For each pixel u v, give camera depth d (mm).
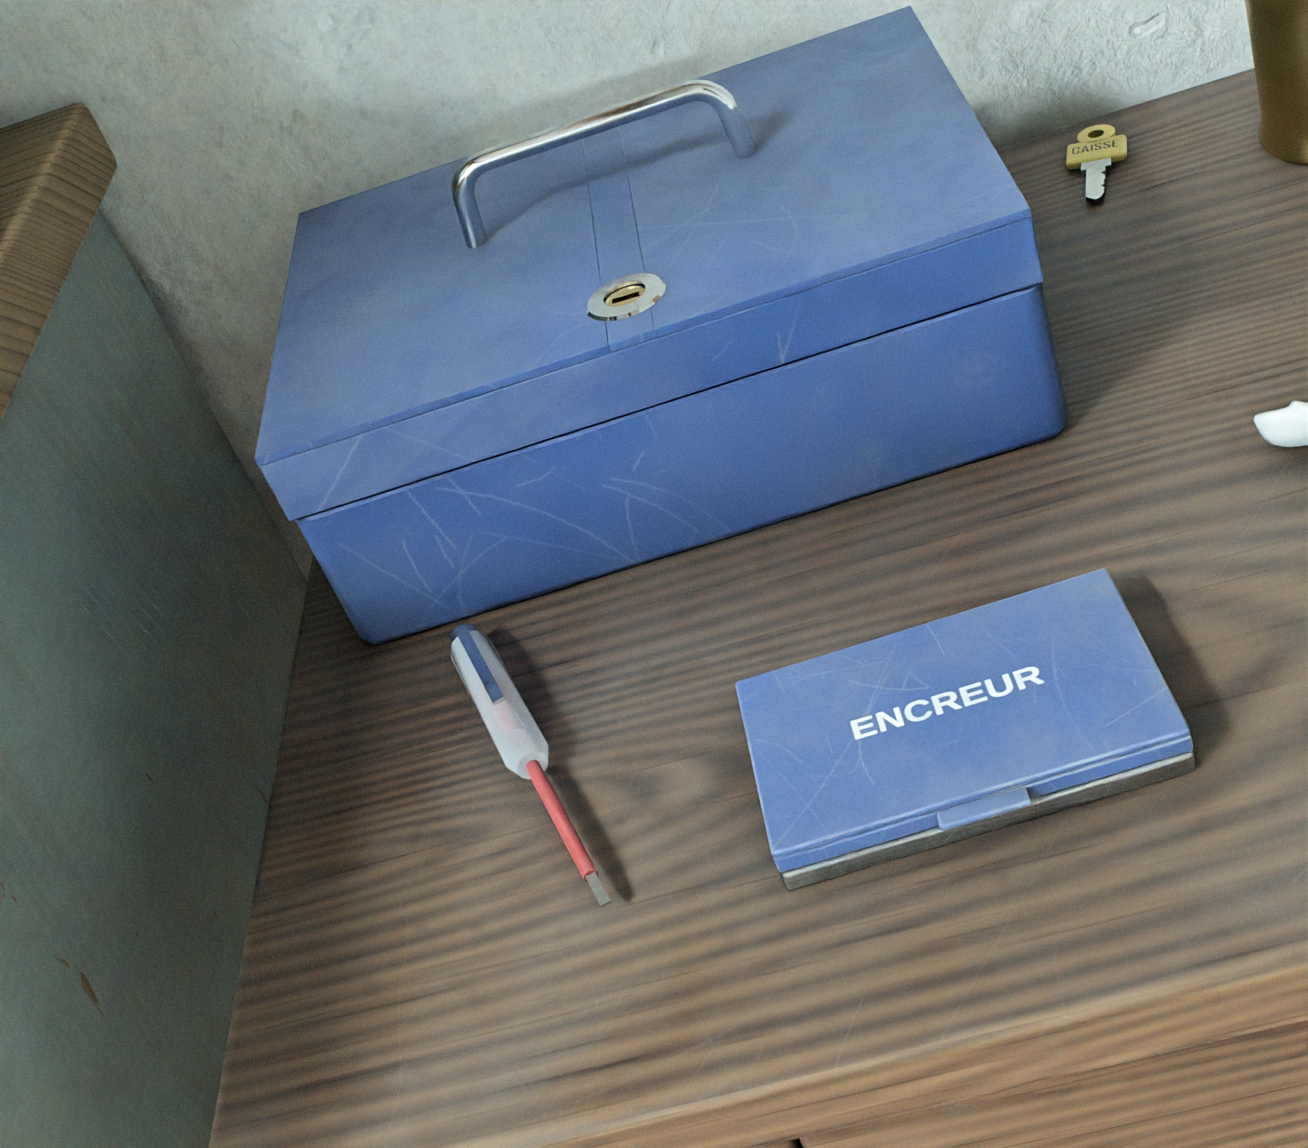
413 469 563
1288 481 527
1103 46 753
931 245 531
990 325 549
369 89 749
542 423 557
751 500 581
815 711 491
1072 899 435
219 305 808
